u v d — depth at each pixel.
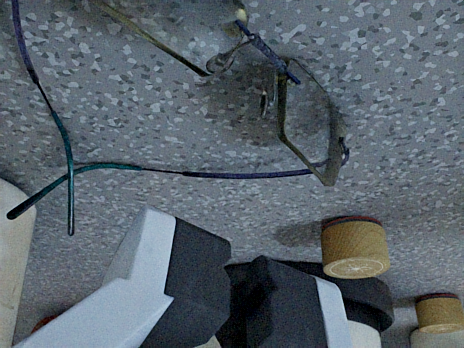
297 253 0.302
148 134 0.190
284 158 0.205
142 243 0.064
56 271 0.337
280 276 0.074
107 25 0.142
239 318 0.078
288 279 0.075
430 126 0.184
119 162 0.209
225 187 0.228
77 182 0.225
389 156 0.203
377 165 0.209
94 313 0.052
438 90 0.166
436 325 0.364
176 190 0.231
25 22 0.141
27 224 0.228
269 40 0.146
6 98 0.172
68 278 0.350
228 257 0.071
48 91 0.168
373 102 0.172
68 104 0.174
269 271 0.074
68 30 0.144
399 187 0.226
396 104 0.173
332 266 0.252
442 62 0.154
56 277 0.348
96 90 0.168
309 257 0.308
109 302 0.054
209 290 0.064
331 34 0.144
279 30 0.143
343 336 0.071
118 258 0.073
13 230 0.216
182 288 0.062
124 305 0.055
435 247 0.291
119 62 0.155
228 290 0.066
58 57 0.154
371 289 0.326
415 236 0.277
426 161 0.206
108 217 0.258
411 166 0.210
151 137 0.192
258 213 0.252
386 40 0.146
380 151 0.199
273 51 0.150
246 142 0.195
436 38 0.145
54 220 0.262
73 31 0.144
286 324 0.067
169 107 0.175
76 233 0.278
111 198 0.239
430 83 0.163
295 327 0.067
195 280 0.064
